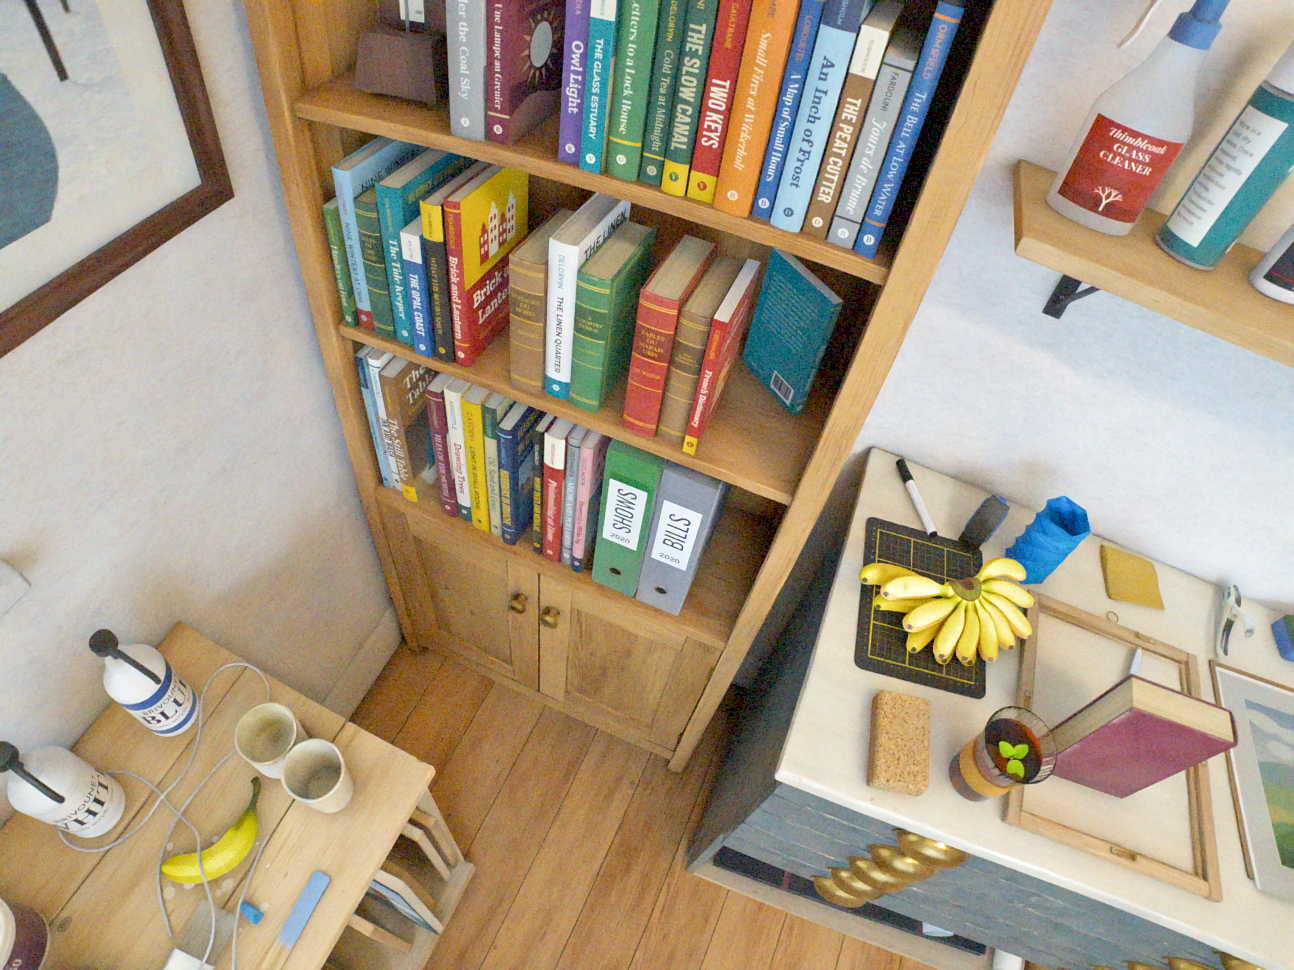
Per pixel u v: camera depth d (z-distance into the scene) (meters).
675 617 1.135
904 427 1.038
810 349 0.852
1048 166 0.706
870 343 0.643
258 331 0.912
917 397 0.993
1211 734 0.612
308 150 0.768
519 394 0.910
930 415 1.004
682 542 0.993
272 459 1.043
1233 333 0.560
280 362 0.980
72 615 0.758
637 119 0.600
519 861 1.436
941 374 0.950
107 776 0.758
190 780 0.808
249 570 1.079
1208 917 0.666
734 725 1.683
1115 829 0.725
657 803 1.547
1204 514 0.909
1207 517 0.909
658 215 0.941
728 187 0.607
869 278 0.611
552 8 0.634
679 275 0.760
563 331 0.823
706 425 0.876
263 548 1.097
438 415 1.025
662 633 1.168
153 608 0.892
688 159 0.609
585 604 1.202
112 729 0.832
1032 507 1.037
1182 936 0.724
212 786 0.808
